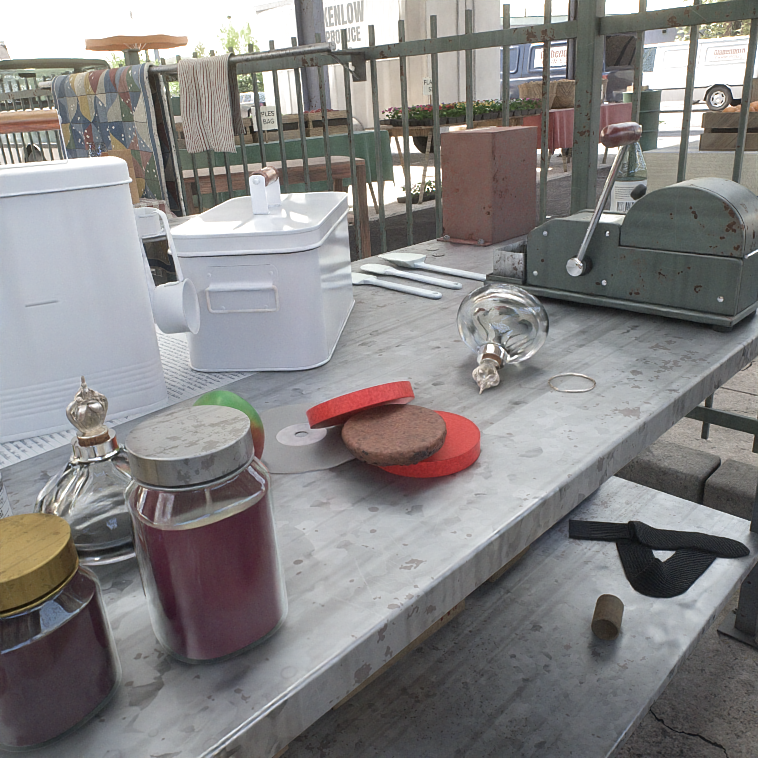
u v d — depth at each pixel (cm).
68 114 332.7
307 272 80.9
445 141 145.6
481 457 62.1
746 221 84.7
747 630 145.6
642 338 87.9
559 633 115.9
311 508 56.0
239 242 79.0
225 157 291.2
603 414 68.6
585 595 124.1
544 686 105.9
